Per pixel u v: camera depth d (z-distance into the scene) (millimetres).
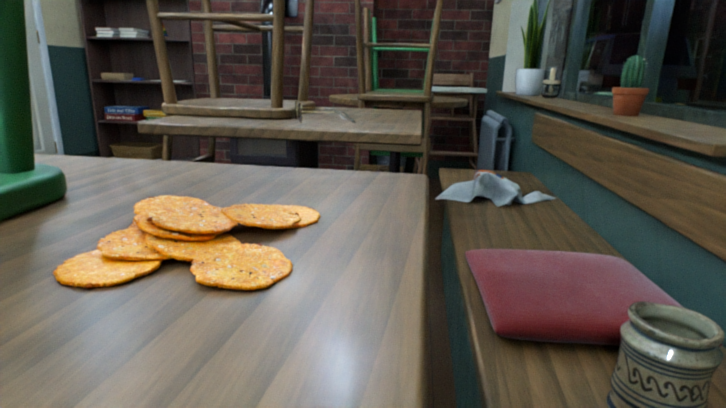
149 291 291
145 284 300
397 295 294
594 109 1564
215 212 406
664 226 1005
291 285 304
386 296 292
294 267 332
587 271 936
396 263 343
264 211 427
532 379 689
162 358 224
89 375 211
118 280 296
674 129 1002
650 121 1176
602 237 1327
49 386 203
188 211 396
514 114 2636
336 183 582
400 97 2212
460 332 1308
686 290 912
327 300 285
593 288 858
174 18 1266
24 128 455
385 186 573
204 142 3875
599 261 988
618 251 1220
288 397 200
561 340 758
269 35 3292
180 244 345
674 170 935
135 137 4283
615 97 1334
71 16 3716
